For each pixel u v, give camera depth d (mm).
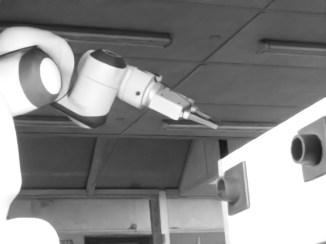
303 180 1279
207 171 13285
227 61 8176
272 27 7444
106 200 13853
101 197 13805
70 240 5956
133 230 13844
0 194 1524
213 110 9694
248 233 1451
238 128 10515
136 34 7263
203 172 13423
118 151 13539
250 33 7535
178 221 14199
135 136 10440
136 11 6880
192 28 7316
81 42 7166
